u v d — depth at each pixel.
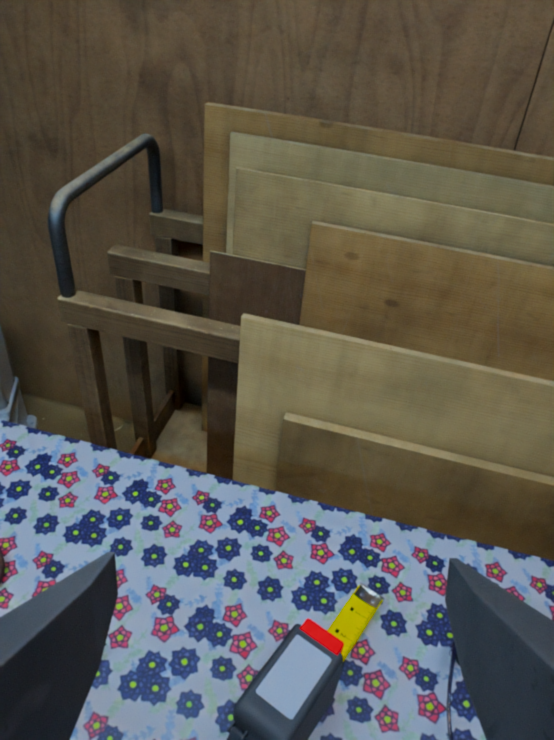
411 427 0.909
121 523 0.586
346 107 1.071
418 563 0.573
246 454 1.041
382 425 0.922
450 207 0.880
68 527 0.578
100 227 1.383
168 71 1.119
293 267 1.005
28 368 1.768
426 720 0.462
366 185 1.052
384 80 1.026
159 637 0.500
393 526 0.605
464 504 0.944
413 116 1.048
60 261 0.933
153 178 1.192
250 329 0.888
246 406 0.978
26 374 1.788
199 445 1.495
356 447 0.938
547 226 0.857
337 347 0.864
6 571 0.536
